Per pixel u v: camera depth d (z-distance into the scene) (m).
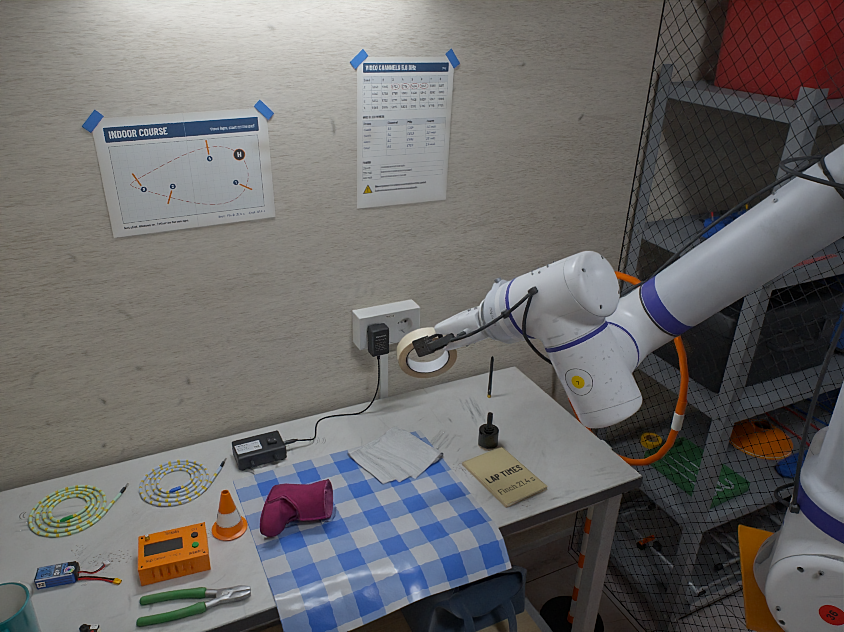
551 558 2.234
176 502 1.281
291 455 1.424
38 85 1.075
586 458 1.439
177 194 1.238
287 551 1.185
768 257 0.910
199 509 1.275
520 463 1.406
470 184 1.507
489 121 1.462
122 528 1.226
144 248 1.253
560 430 1.527
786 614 0.877
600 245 1.760
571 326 0.967
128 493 1.309
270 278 1.389
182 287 1.316
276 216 1.340
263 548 1.191
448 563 1.179
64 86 1.091
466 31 1.353
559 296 0.949
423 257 1.533
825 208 0.849
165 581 1.123
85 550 1.178
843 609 0.829
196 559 1.125
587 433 1.519
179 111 1.182
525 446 1.471
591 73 1.526
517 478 1.364
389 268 1.506
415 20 1.299
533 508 1.299
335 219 1.398
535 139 1.533
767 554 1.141
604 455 1.450
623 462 1.430
